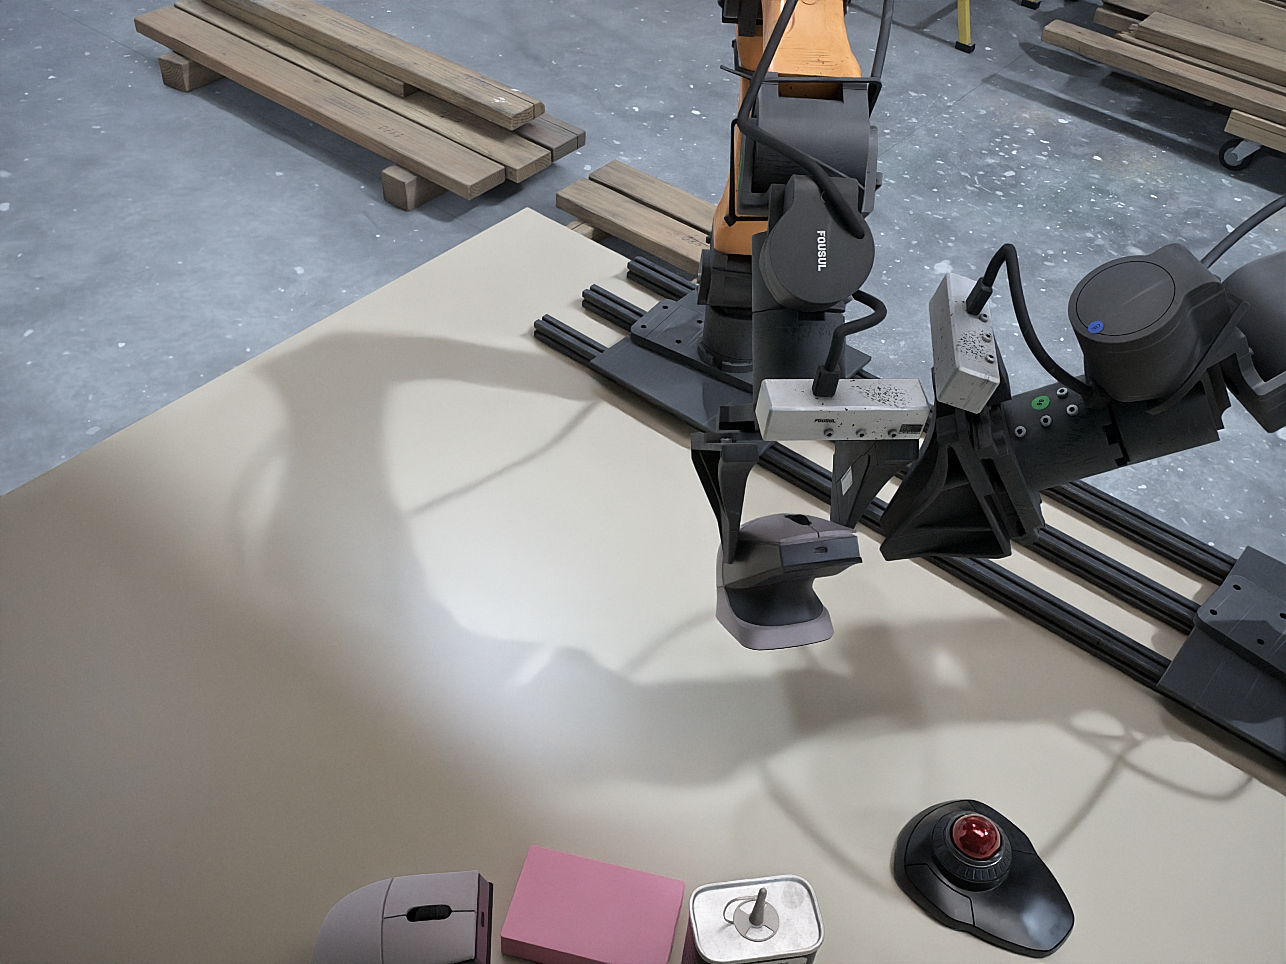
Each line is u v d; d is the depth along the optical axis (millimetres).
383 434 1150
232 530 1052
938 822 861
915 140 3204
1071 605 1021
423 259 2683
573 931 790
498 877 838
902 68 3504
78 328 2440
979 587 1050
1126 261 652
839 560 775
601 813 878
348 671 954
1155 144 3268
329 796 875
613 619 1007
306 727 915
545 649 981
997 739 945
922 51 3593
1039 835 887
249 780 880
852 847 871
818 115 747
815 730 941
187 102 3116
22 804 856
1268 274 683
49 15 3419
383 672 955
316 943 750
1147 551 1100
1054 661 1003
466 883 741
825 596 1039
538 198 2890
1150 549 1100
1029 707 969
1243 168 3167
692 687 963
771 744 929
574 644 986
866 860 864
